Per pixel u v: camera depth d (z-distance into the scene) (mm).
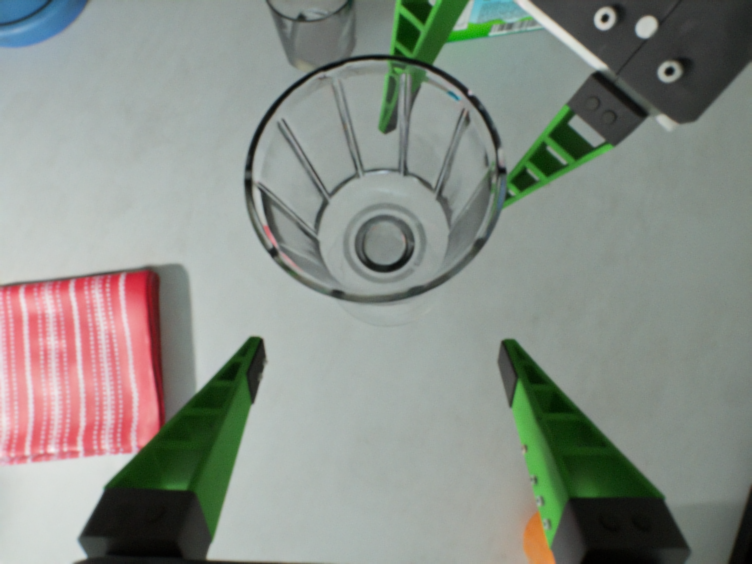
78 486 430
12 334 439
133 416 423
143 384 425
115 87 484
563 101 473
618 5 133
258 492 426
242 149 472
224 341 446
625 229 453
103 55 490
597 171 462
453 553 416
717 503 417
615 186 460
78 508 427
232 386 141
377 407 435
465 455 428
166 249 459
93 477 431
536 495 127
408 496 424
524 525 418
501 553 415
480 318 444
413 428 432
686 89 132
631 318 442
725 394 430
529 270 450
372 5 491
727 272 446
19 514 427
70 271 458
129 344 432
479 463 426
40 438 421
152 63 487
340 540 419
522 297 446
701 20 122
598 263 449
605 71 153
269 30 490
